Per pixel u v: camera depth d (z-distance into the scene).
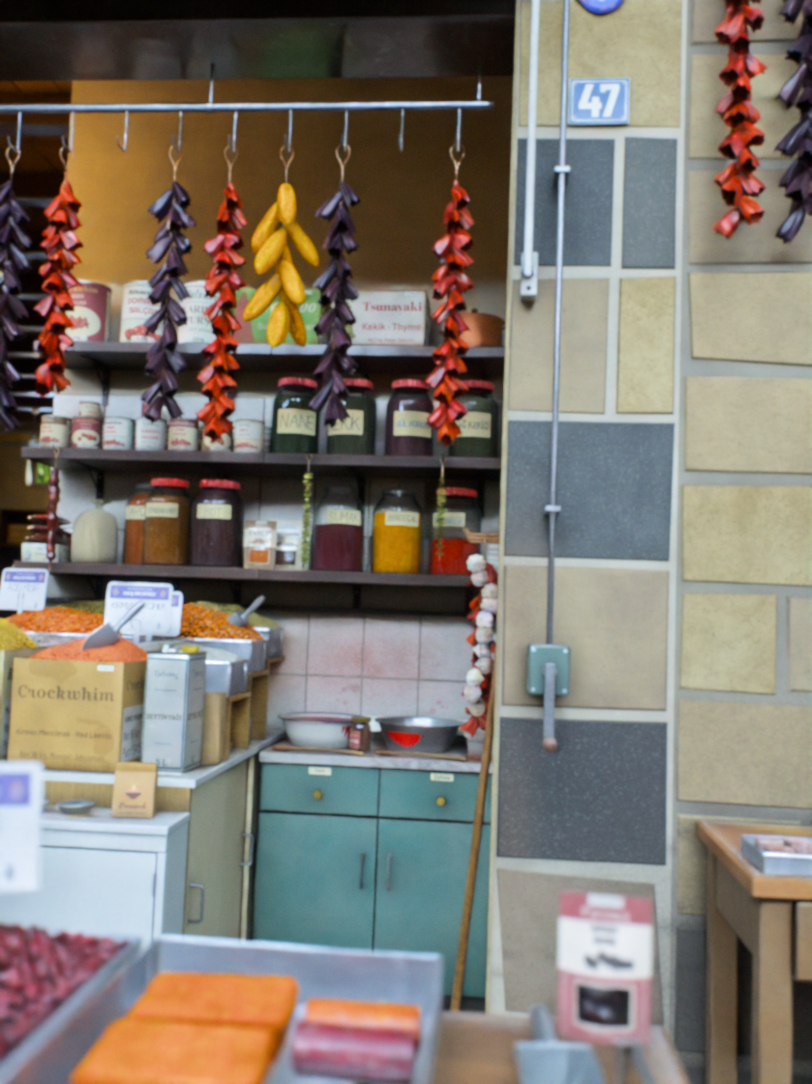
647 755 2.205
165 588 2.778
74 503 3.633
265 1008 0.994
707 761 2.195
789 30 2.298
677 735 2.207
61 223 2.622
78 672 2.536
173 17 2.475
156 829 2.279
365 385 3.372
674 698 2.215
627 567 2.245
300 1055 0.939
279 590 3.538
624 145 2.317
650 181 2.302
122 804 2.356
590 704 2.224
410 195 3.607
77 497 3.633
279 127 3.670
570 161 2.323
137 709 2.619
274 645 3.376
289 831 3.089
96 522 3.341
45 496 10.932
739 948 2.157
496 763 2.238
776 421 2.235
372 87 3.650
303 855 3.080
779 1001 1.707
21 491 10.961
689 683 2.210
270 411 3.594
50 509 3.274
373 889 3.053
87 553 3.326
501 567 2.261
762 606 2.208
